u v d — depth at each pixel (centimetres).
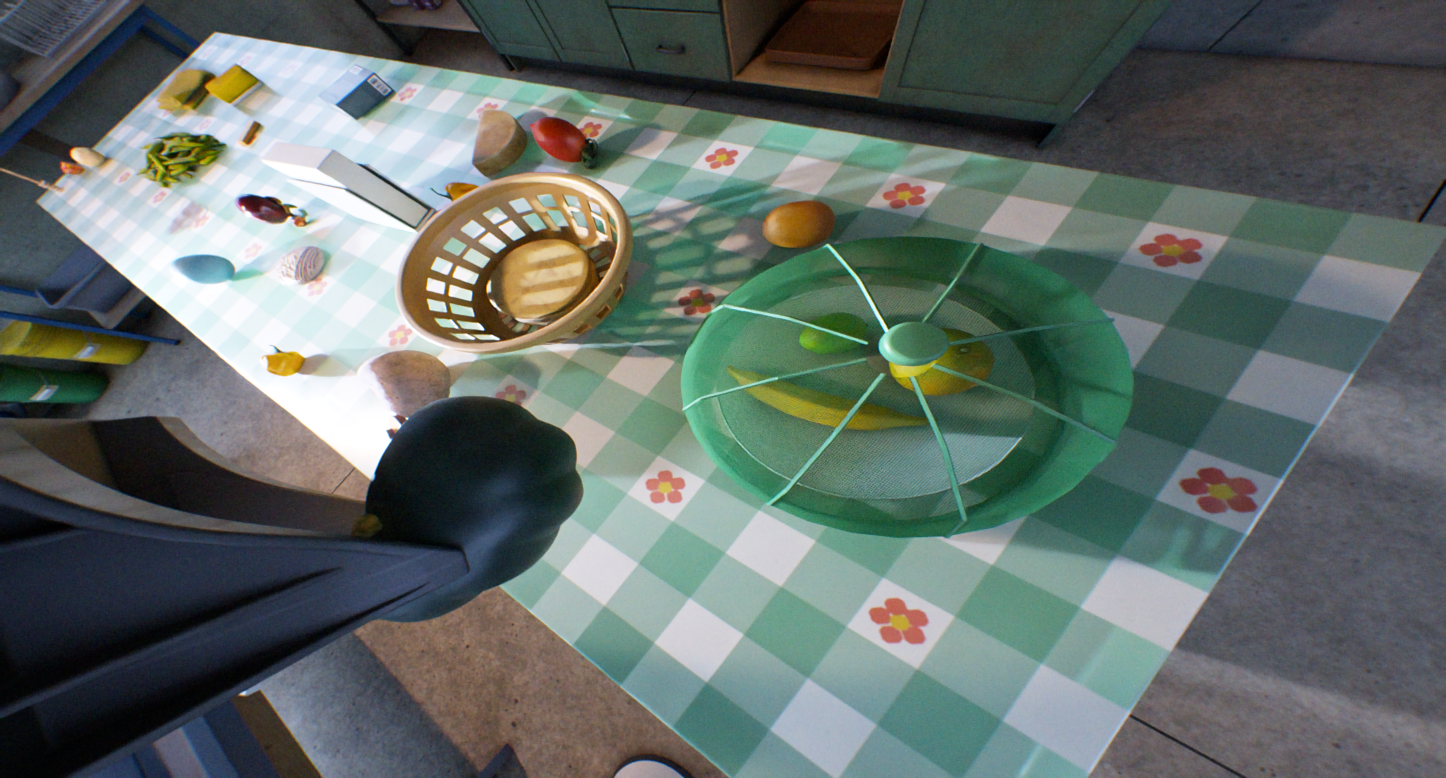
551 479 16.0
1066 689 24.4
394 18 192.3
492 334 42.7
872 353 32.8
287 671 120.6
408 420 14.2
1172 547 25.1
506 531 13.6
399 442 13.3
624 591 32.6
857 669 27.2
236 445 156.7
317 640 9.4
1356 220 27.9
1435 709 65.4
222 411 165.1
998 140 115.5
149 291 66.3
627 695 95.6
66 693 7.3
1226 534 24.7
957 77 101.7
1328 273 27.4
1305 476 77.8
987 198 35.1
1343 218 28.2
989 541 27.6
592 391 39.2
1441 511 71.9
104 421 11.7
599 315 41.5
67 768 6.6
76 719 7.3
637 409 37.4
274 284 58.1
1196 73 107.1
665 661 30.3
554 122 43.6
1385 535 72.7
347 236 57.2
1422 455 74.7
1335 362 25.9
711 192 43.1
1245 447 25.7
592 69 168.2
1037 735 24.1
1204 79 106.1
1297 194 92.6
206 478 12.8
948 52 97.1
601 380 39.3
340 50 199.5
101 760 6.7
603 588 33.1
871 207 37.7
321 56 77.3
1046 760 23.7
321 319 53.0
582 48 151.0
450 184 49.0
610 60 149.9
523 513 14.2
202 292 62.2
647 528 33.7
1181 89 106.8
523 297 40.6
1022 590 26.3
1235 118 101.1
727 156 44.0
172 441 12.5
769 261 38.7
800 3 136.9
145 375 187.0
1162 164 102.1
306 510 14.3
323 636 9.6
